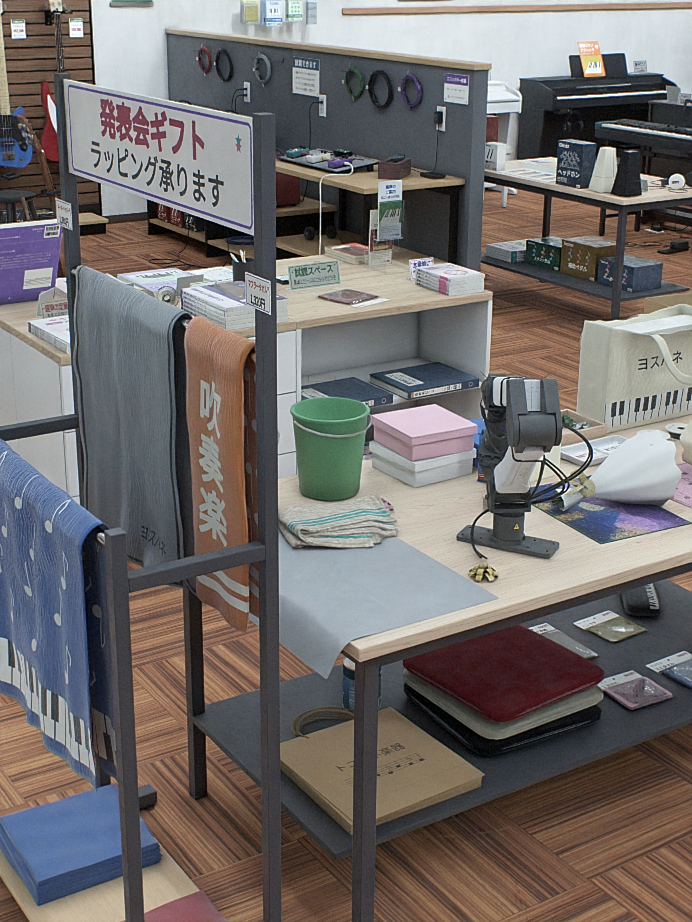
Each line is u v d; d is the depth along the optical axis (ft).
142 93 31.835
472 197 23.456
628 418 11.412
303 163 24.566
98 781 10.198
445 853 9.942
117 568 6.796
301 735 9.896
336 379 16.421
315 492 9.885
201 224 29.651
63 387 13.439
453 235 23.723
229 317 14.257
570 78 37.308
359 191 22.525
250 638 13.006
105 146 8.123
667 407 11.616
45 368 13.730
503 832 10.184
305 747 9.752
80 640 7.231
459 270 16.126
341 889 9.552
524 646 10.449
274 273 6.785
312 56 26.735
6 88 29.460
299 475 9.967
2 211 29.912
